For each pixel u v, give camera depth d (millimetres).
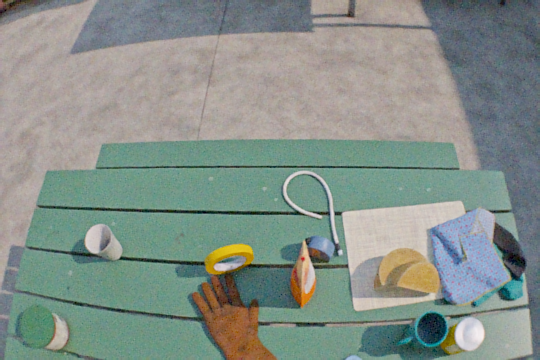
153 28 2638
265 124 2065
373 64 2262
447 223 918
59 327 806
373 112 2062
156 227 999
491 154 1874
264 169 1067
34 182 1999
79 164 2033
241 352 809
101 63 2488
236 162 1435
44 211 1050
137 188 1066
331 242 887
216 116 2120
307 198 1012
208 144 1487
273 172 1060
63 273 943
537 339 1338
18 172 2052
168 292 906
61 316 879
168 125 2116
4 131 2262
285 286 898
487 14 2575
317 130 2021
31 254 977
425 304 842
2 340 1505
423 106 2068
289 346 823
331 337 826
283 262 929
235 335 828
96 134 2136
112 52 2541
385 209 977
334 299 872
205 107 2162
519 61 2267
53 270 948
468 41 2375
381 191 1007
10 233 1832
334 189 1020
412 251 861
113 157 1495
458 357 762
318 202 1004
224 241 967
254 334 830
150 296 903
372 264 905
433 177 1016
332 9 2594
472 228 905
